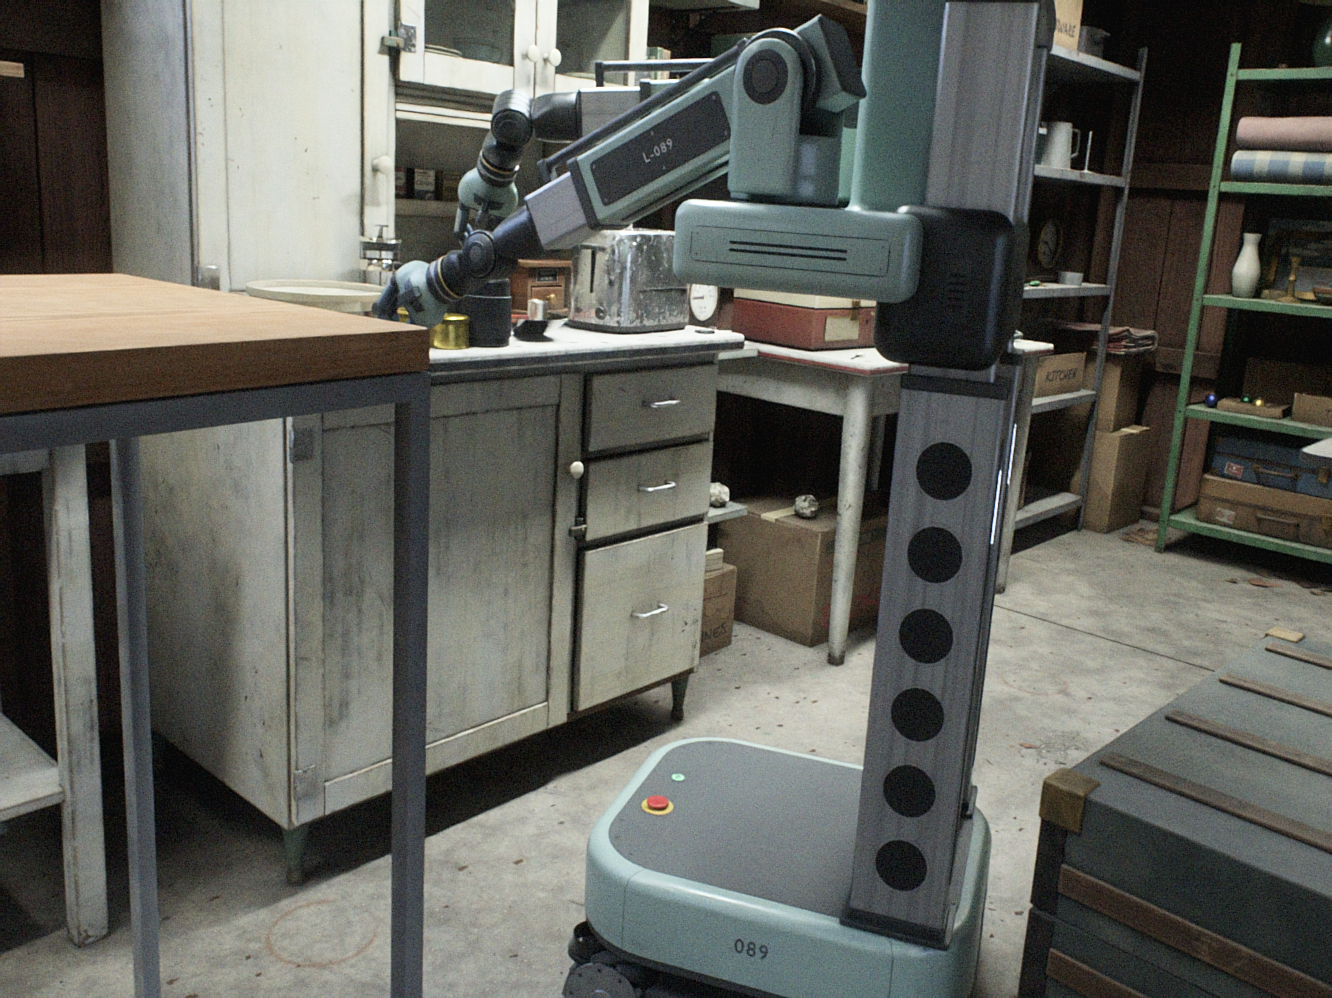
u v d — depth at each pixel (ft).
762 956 5.043
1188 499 15.908
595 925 5.402
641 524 7.951
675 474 8.124
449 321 6.396
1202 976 4.139
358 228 6.967
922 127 4.850
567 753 8.248
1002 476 5.569
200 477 6.516
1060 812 4.426
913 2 4.773
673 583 8.329
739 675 9.816
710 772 6.189
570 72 8.907
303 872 6.523
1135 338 14.846
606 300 7.624
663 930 5.178
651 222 10.512
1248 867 3.985
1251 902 3.992
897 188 4.926
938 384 4.447
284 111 6.487
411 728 3.567
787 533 10.550
